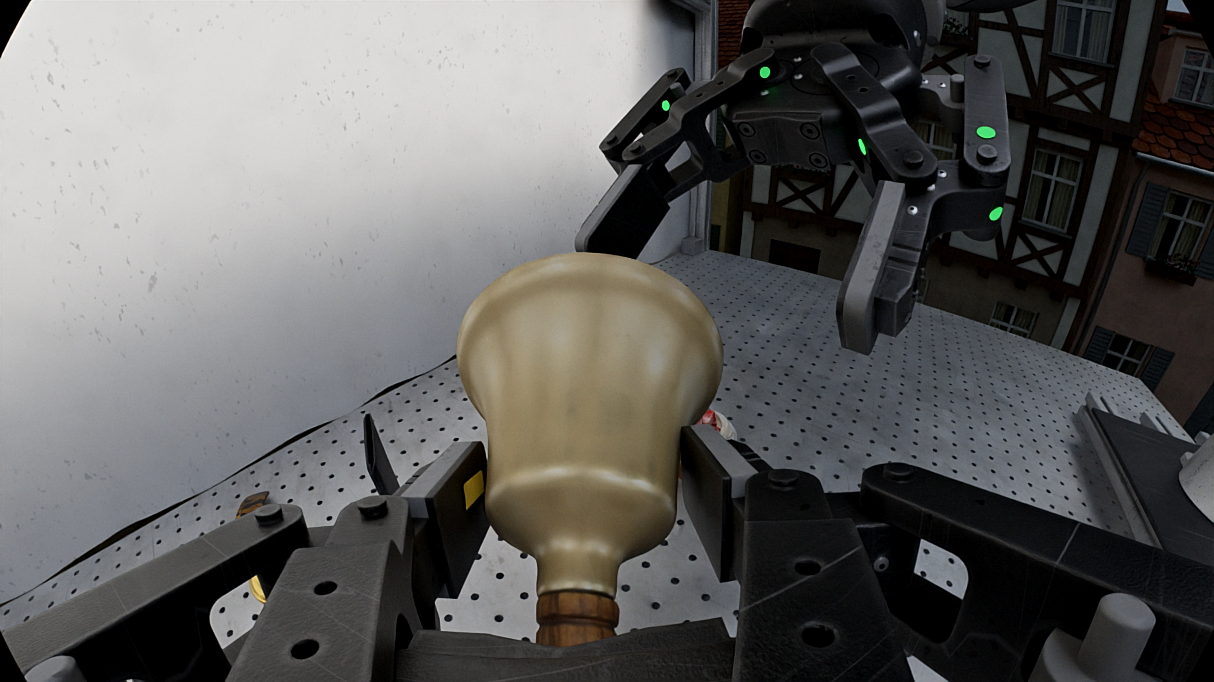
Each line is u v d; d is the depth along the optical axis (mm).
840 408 449
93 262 191
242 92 254
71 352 189
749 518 52
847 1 102
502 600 260
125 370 230
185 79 211
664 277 108
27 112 122
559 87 562
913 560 51
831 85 104
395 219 431
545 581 76
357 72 336
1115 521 232
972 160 70
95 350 206
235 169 277
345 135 357
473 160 497
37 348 166
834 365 534
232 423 331
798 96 114
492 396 105
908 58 98
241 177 284
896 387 481
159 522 260
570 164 636
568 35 536
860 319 76
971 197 74
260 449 363
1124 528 222
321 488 338
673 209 935
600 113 646
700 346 114
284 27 256
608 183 718
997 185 68
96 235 188
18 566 149
